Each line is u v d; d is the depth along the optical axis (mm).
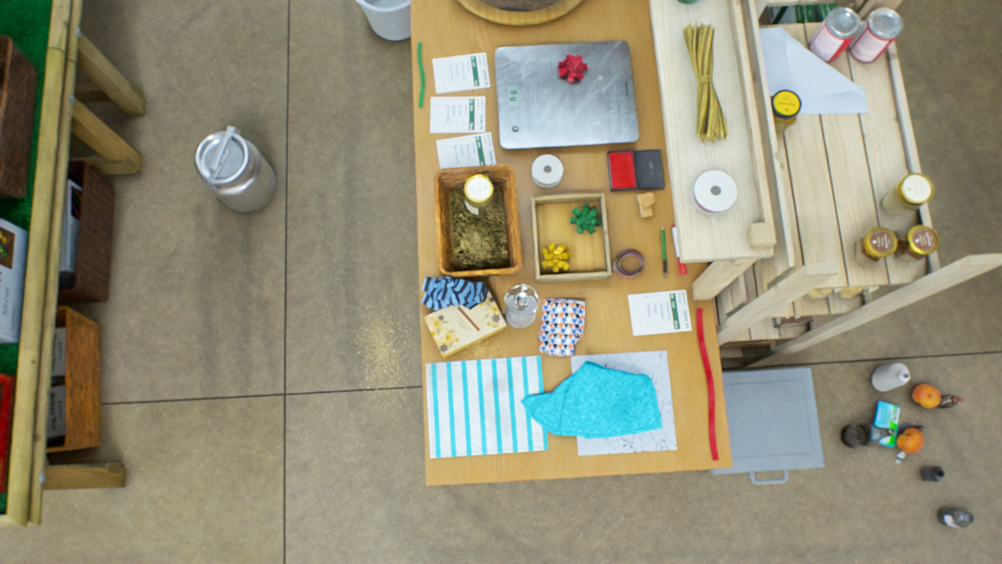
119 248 2964
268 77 3125
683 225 1524
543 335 1942
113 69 2840
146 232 2977
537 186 2048
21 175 2326
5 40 2296
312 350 2863
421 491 2741
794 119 1655
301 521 2721
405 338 2869
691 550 2683
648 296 1974
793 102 1640
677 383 1923
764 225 1493
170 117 3090
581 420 1886
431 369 1935
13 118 2287
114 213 2997
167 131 3075
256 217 2986
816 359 2833
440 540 2701
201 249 2959
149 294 2920
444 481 1874
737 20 1598
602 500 2726
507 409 1910
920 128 3042
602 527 2705
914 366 2823
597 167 2058
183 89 3118
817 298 1969
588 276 1945
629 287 1981
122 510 2736
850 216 1684
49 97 2402
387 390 2825
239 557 2695
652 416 1900
